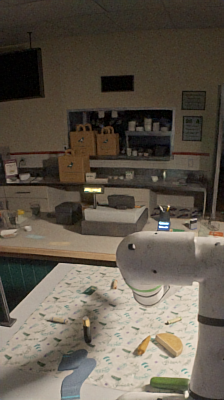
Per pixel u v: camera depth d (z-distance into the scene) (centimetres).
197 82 352.5
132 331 141.2
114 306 158.6
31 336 138.2
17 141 436.7
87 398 108.6
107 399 108.3
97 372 119.5
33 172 437.7
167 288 111.4
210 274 68.8
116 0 232.4
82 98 389.5
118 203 220.8
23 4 222.0
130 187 373.2
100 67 365.6
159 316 150.8
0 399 107.3
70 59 366.9
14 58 330.9
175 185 367.4
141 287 76.6
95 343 134.2
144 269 68.5
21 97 353.4
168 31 329.6
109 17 281.3
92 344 133.7
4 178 435.0
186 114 374.0
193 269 67.5
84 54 360.8
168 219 247.2
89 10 253.0
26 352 129.0
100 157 411.8
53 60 371.0
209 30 320.1
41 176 428.5
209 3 237.1
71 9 246.9
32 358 125.9
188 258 67.0
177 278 69.3
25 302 162.4
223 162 964.6
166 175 400.2
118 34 341.7
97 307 157.9
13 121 422.8
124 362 124.2
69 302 162.0
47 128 418.7
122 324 145.7
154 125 393.8
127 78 362.1
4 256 227.1
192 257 67.0
